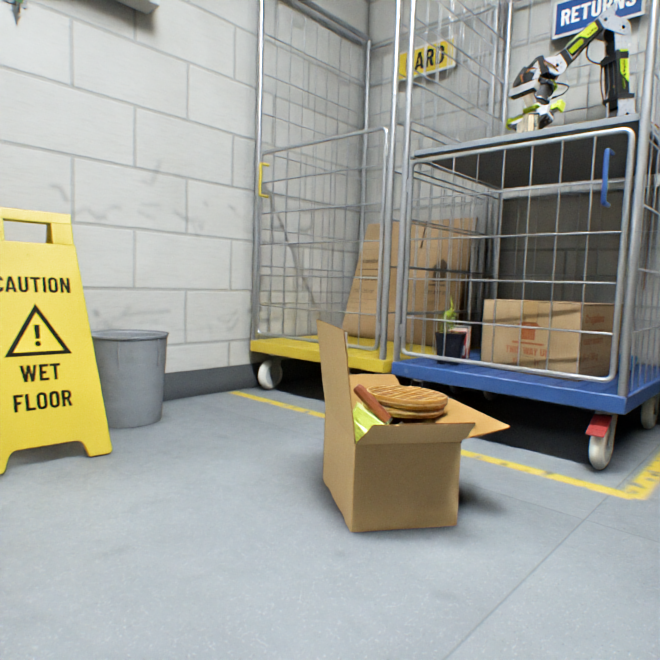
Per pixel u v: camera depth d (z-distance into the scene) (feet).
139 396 5.065
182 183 6.162
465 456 4.559
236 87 6.613
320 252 7.998
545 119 5.182
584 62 6.291
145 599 2.377
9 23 4.738
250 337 7.118
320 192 7.890
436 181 7.687
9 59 4.761
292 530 3.088
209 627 2.201
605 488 3.923
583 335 4.587
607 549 2.992
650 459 4.656
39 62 4.944
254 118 6.862
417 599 2.450
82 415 4.202
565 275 6.409
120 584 2.486
